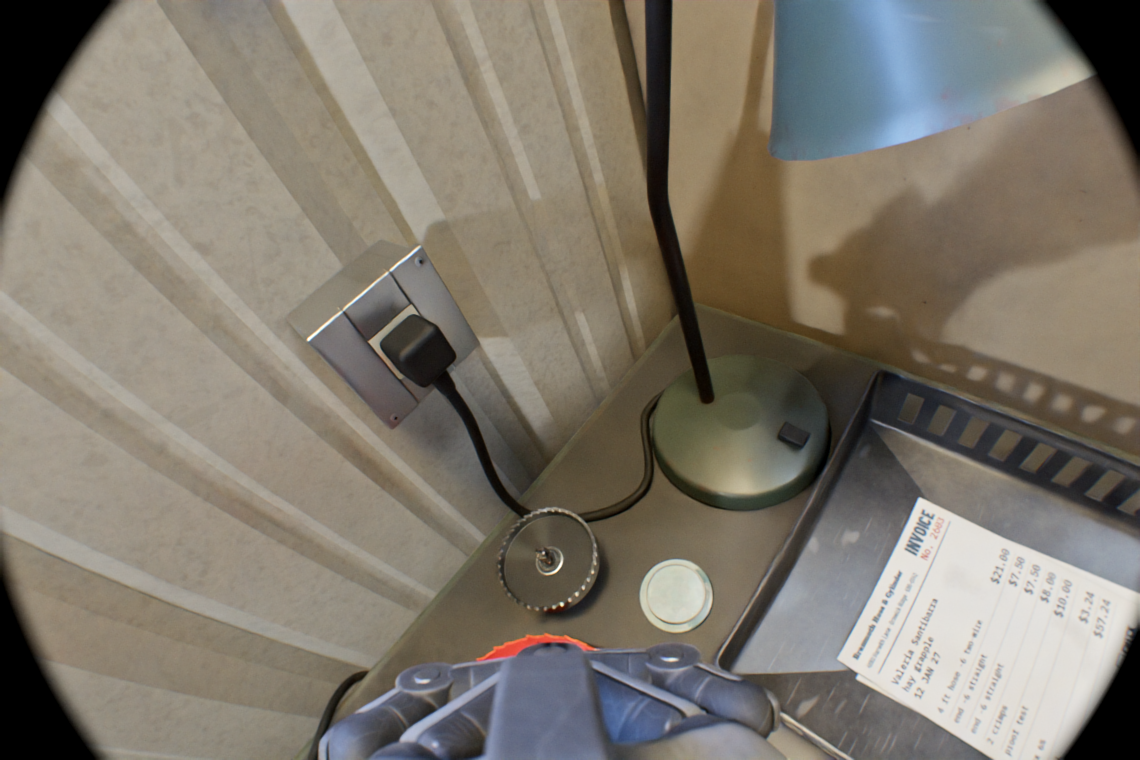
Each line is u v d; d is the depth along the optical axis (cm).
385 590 41.4
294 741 38.5
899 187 32.5
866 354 46.4
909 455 34.8
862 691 26.2
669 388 43.9
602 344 52.5
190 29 18.1
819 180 36.6
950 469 33.0
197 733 30.4
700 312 52.1
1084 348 30.1
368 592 39.5
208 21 19.1
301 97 24.3
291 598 33.5
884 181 33.0
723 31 32.5
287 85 23.5
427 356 25.5
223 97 20.0
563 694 5.6
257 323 25.5
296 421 29.4
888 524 32.1
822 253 41.6
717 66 35.0
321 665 40.9
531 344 43.9
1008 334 34.1
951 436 32.9
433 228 32.7
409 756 7.8
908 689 25.2
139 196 19.0
